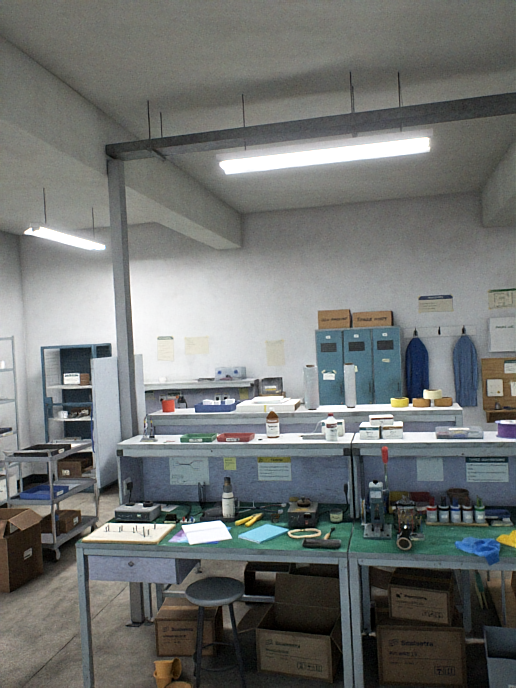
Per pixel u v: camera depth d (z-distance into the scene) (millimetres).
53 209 6318
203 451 3335
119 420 3721
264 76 3313
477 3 2665
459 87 3598
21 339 7634
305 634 3050
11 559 4335
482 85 3584
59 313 7586
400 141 3228
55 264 7578
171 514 3231
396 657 2960
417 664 2946
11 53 2807
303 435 3400
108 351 7397
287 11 2655
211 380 6927
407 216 6610
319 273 6843
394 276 6660
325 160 3554
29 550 4524
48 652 3447
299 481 3483
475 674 3027
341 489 3430
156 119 3881
